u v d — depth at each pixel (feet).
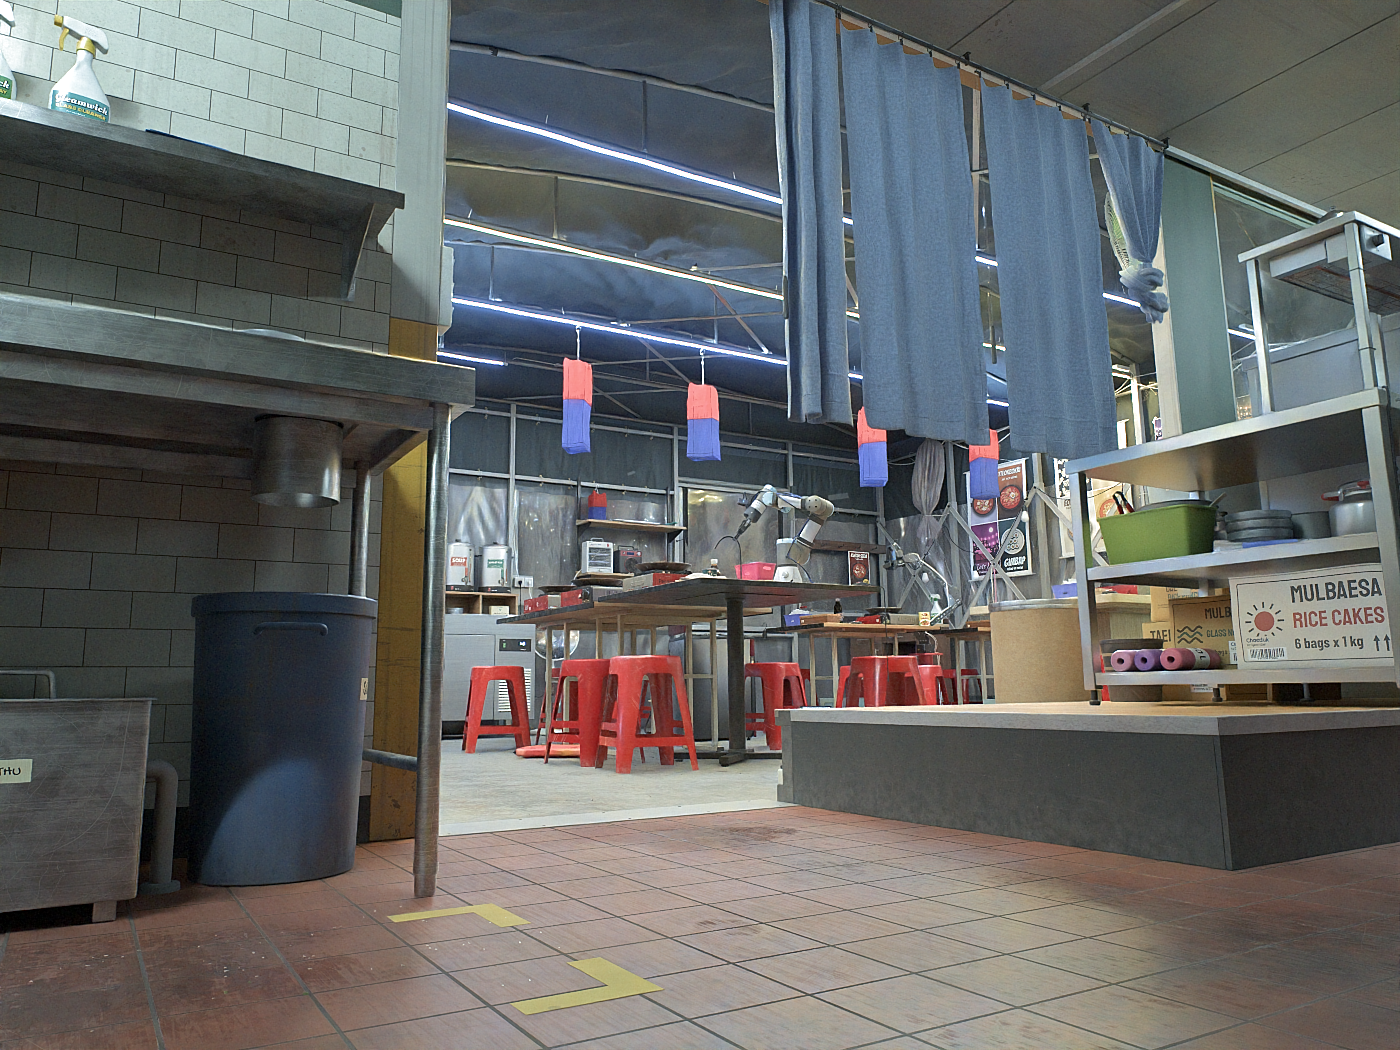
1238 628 8.772
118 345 4.841
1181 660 9.177
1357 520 8.090
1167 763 6.129
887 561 24.634
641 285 22.357
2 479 6.455
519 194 17.572
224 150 6.640
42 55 6.943
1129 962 3.878
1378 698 11.737
